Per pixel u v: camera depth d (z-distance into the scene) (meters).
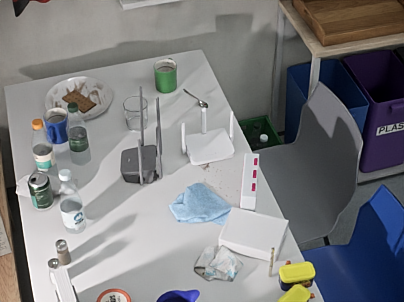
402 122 3.012
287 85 3.090
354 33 2.606
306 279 1.895
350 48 2.611
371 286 2.211
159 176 2.204
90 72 2.618
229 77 3.051
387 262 2.140
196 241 2.048
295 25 2.718
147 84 2.564
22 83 2.578
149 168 2.189
